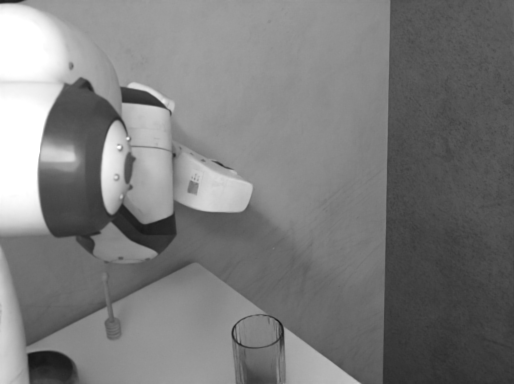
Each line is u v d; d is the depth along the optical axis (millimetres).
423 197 1974
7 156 774
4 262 774
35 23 868
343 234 2004
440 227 1972
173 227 1200
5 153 774
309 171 1870
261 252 1866
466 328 2029
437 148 1898
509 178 1802
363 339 2182
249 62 1675
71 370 1491
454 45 1776
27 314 1568
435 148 1902
